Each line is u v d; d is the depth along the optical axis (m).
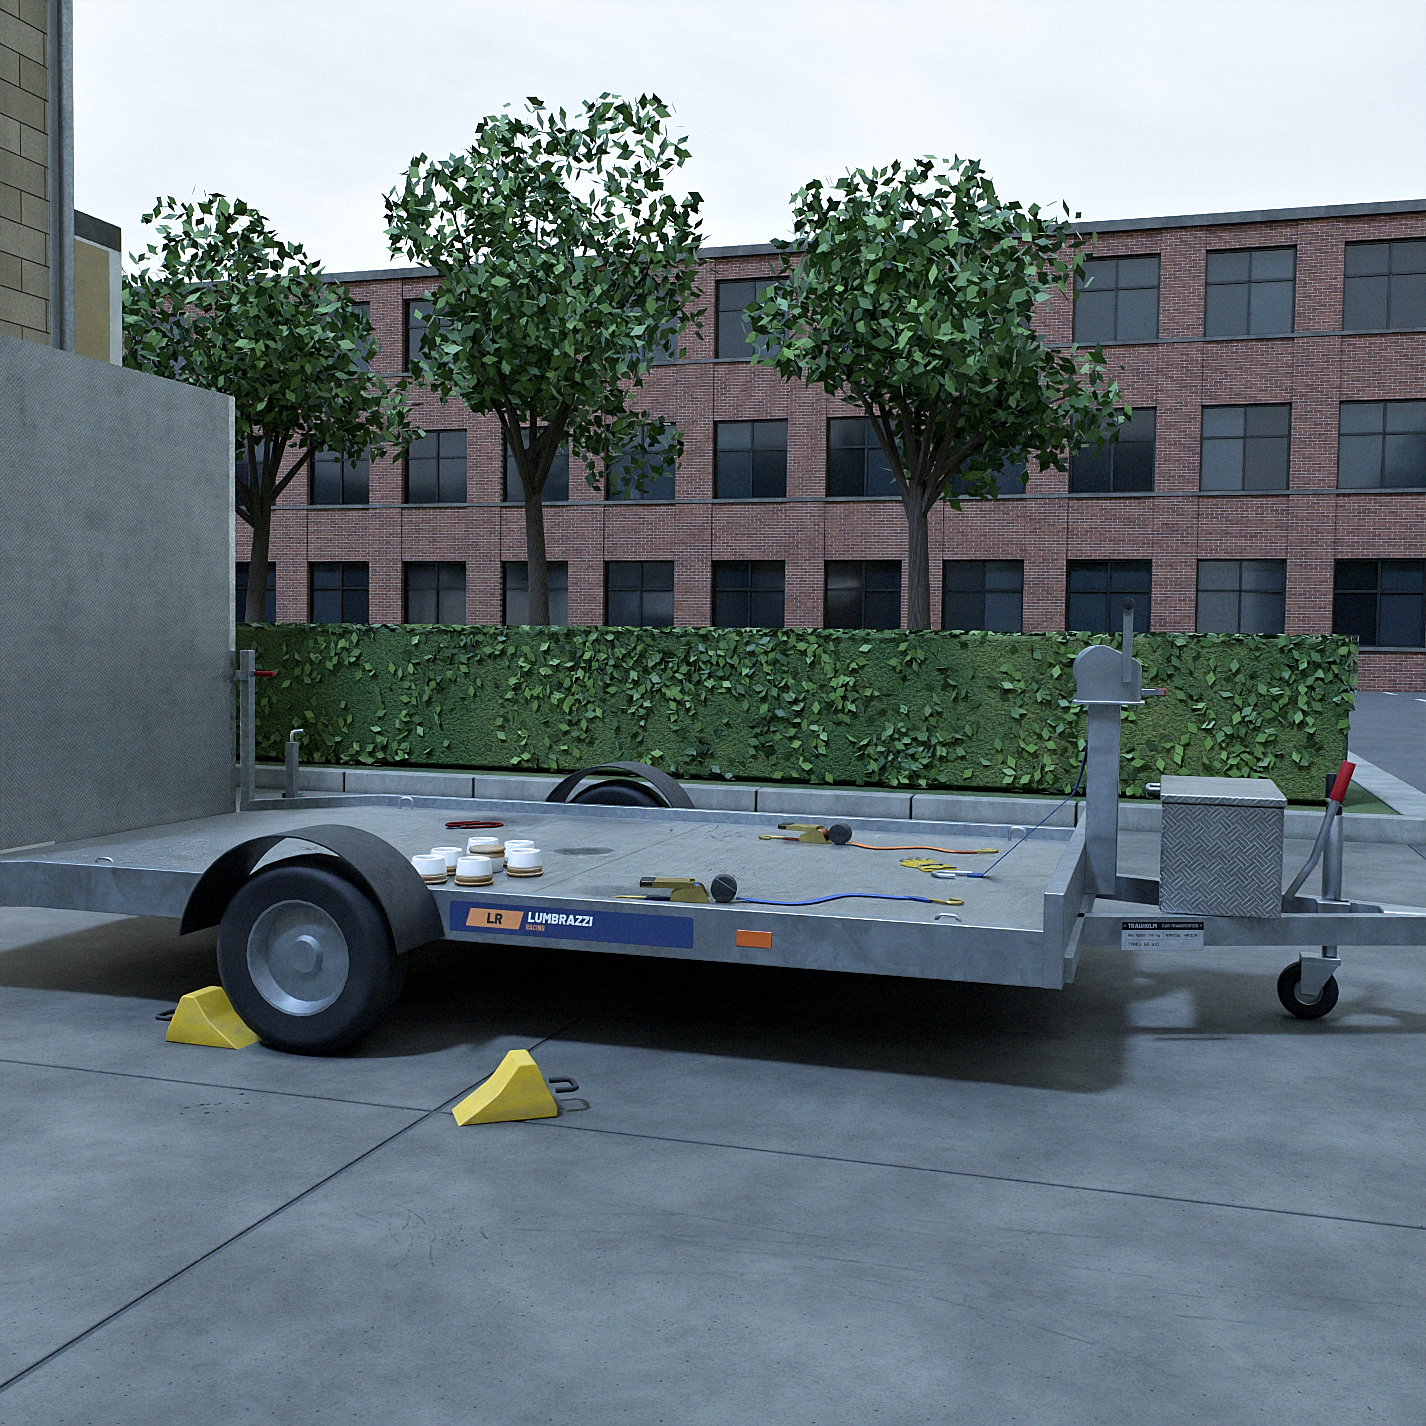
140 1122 2.917
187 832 4.822
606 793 5.292
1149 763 8.185
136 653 5.068
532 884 3.767
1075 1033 3.681
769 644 8.792
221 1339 2.025
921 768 8.581
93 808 4.885
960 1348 2.028
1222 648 8.067
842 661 8.691
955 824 4.848
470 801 5.361
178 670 5.287
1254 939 3.560
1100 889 3.844
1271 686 8.002
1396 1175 2.718
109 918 4.989
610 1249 2.341
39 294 8.944
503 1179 2.637
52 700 4.691
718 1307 2.143
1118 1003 3.995
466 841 4.541
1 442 4.456
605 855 4.288
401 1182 2.616
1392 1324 2.118
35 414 4.587
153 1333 2.040
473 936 3.428
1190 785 3.783
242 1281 2.207
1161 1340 2.059
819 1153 2.793
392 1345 2.014
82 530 4.799
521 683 9.273
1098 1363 1.991
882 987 4.144
